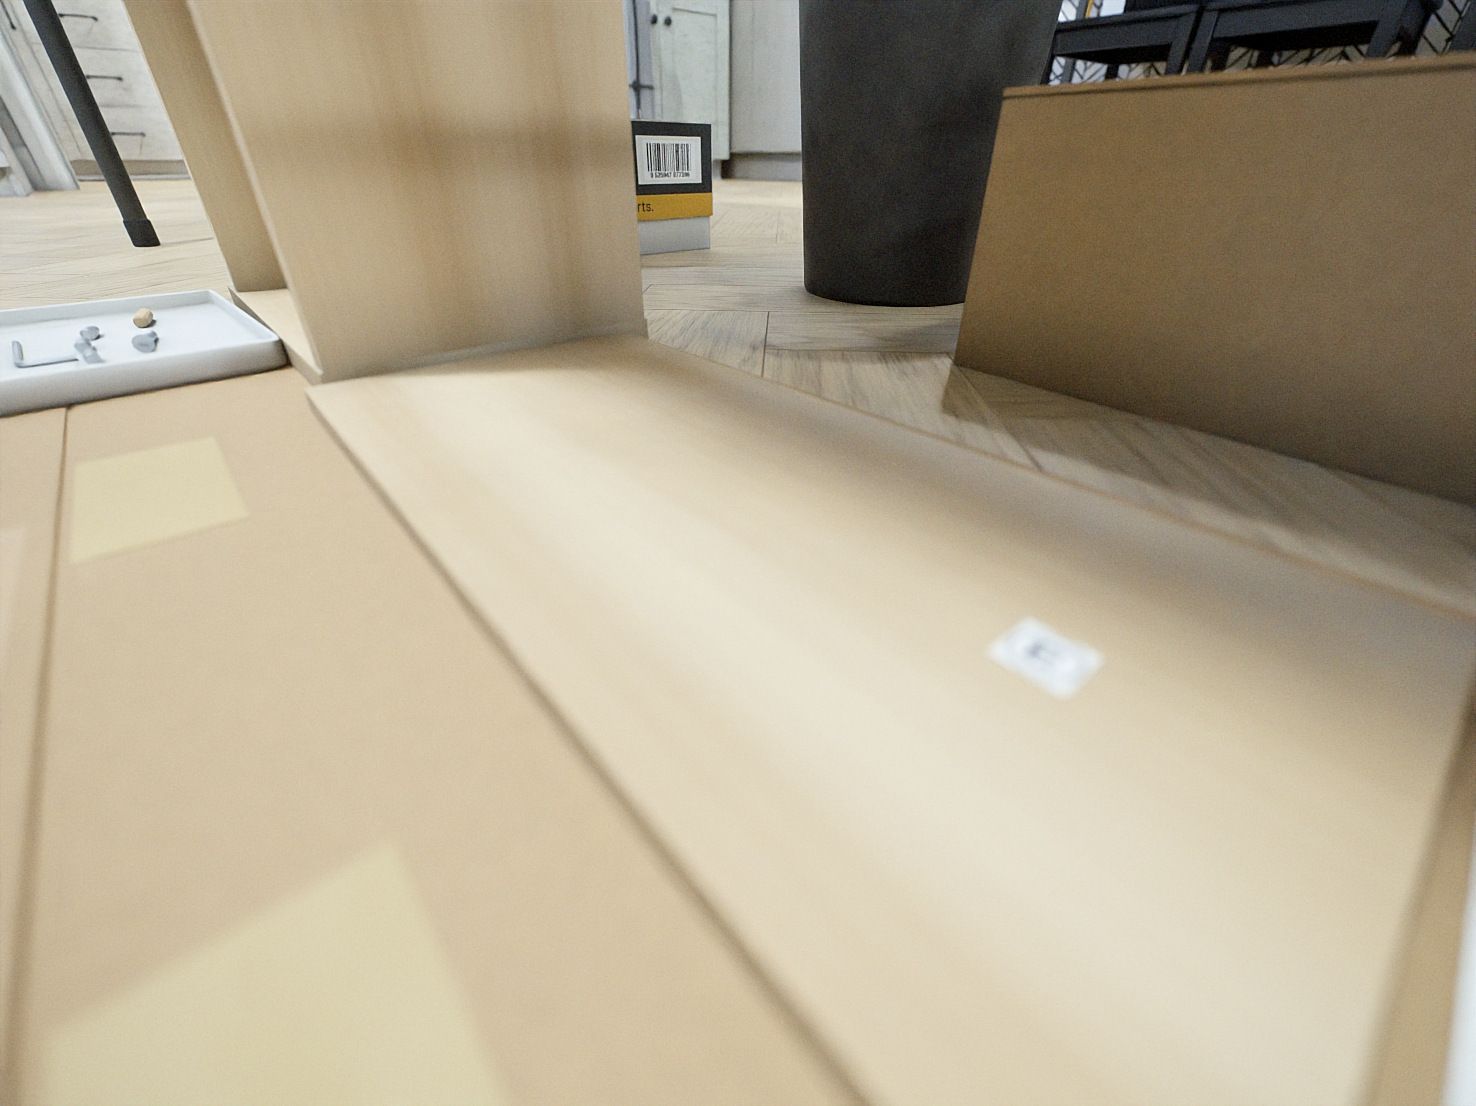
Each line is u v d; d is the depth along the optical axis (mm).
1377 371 234
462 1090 79
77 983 89
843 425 241
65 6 3084
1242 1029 75
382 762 121
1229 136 245
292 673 142
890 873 91
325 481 225
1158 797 102
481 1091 79
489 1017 86
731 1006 87
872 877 90
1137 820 98
